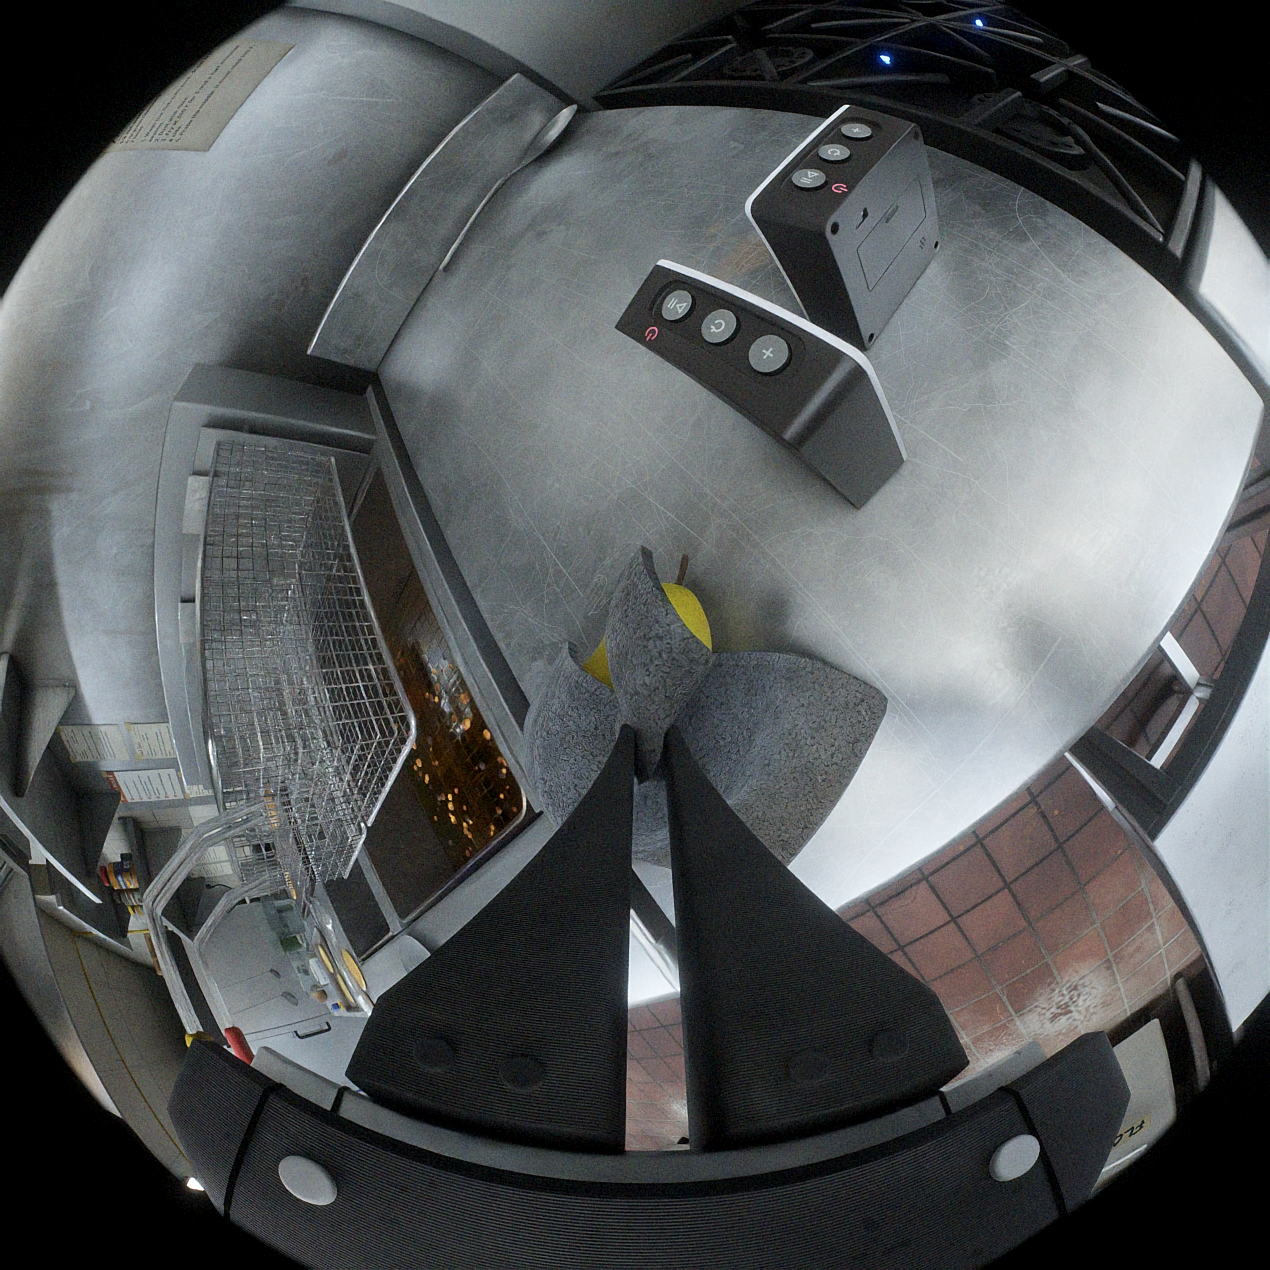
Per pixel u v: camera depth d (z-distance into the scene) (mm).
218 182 130
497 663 296
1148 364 73
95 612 365
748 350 101
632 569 128
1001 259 106
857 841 155
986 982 699
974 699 133
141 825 713
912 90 145
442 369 334
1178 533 78
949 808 135
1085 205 66
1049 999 559
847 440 106
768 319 93
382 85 157
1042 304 100
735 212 178
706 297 106
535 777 149
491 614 276
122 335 175
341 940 662
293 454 342
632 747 111
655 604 115
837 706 158
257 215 218
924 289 131
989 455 126
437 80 190
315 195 253
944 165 105
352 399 434
